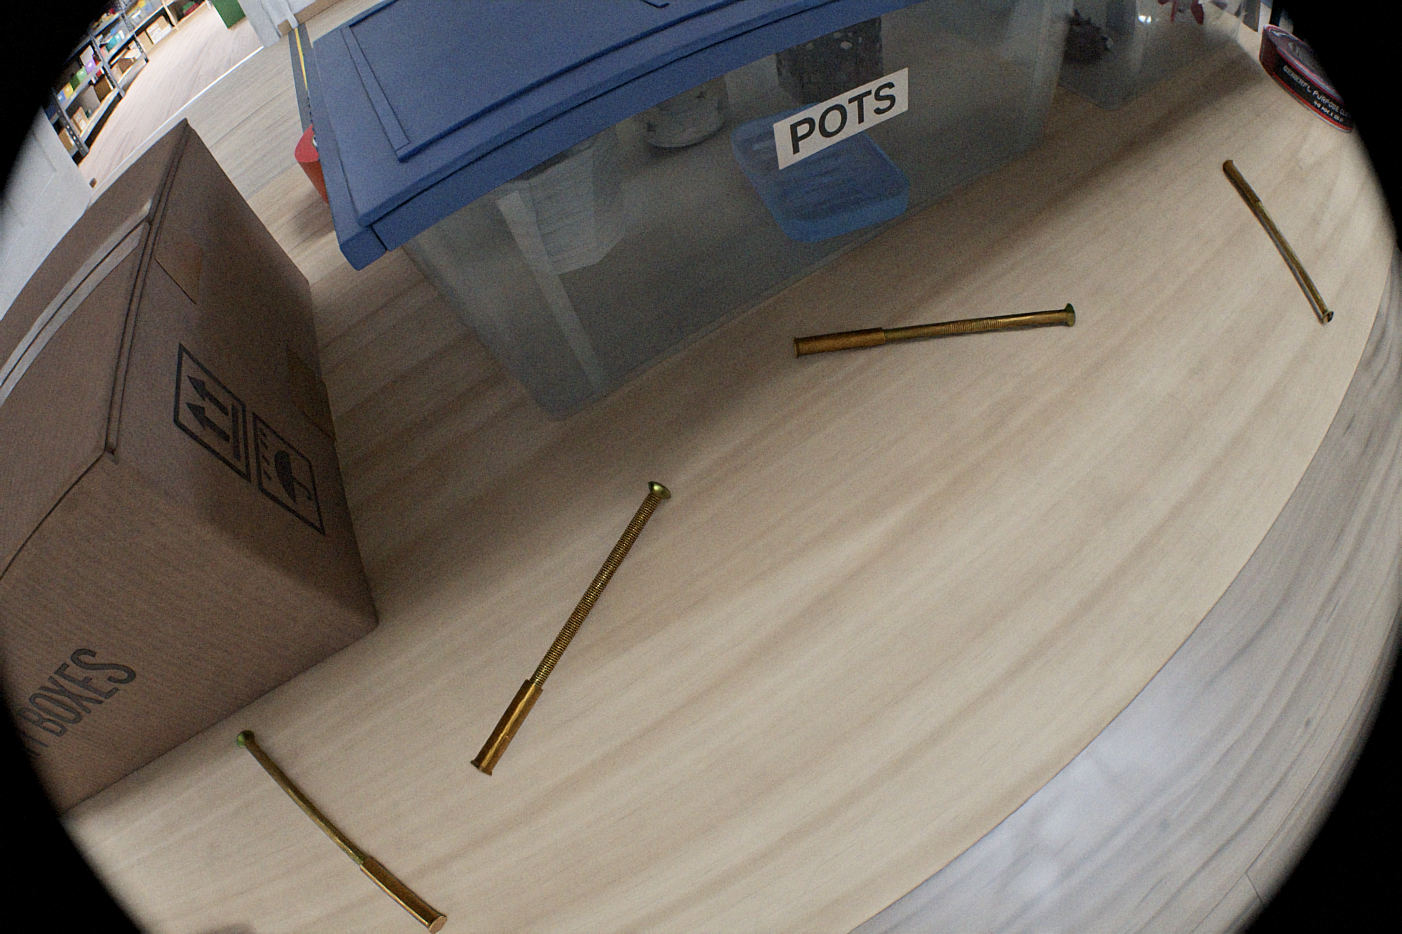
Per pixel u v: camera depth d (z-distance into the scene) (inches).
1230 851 11.46
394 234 7.16
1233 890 10.68
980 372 10.95
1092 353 10.68
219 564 7.64
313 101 9.87
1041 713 8.05
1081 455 9.81
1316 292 9.82
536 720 9.43
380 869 8.24
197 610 7.95
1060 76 15.15
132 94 105.68
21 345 8.13
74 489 5.45
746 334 12.32
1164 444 9.54
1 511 5.59
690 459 11.21
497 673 9.92
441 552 11.22
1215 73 14.73
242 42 76.49
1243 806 12.04
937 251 12.51
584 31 8.15
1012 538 9.41
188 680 8.87
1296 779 11.64
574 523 11.02
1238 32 16.33
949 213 12.99
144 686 8.32
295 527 9.51
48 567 5.72
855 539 9.94
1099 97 14.46
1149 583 8.53
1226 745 13.21
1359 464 15.54
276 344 12.21
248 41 74.80
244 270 12.00
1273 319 10.14
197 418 7.92
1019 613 8.83
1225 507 8.73
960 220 12.84
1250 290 10.59
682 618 9.85
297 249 17.55
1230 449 9.17
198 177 10.99
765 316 12.45
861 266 12.65
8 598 5.38
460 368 13.35
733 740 8.80
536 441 12.02
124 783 9.71
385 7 11.73
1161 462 9.40
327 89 9.60
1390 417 15.73
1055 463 9.85
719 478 10.92
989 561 9.32
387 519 11.81
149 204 8.56
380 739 9.64
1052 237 12.19
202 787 9.54
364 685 10.18
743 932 7.37
